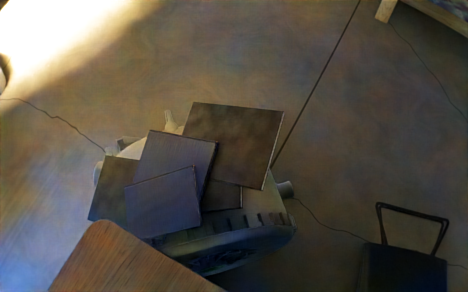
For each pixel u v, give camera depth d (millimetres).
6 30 1822
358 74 1722
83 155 1524
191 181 830
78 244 648
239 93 1662
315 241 1394
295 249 1381
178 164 874
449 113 1647
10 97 1640
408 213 1435
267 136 820
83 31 1807
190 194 823
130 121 1595
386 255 1320
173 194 842
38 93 1650
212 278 1331
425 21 1896
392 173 1515
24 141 1545
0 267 1306
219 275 1337
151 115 1609
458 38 1858
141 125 1588
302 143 1566
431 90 1699
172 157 887
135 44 1771
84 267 631
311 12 1881
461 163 1538
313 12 1881
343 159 1539
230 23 1834
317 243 1391
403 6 1936
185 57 1740
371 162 1535
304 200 1463
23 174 1480
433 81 1722
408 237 1399
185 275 632
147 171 907
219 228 873
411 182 1498
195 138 876
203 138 886
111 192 942
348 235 1404
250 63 1732
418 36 1844
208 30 1812
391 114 1635
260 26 1829
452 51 1814
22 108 1615
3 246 1344
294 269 1349
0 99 1635
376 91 1685
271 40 1793
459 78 1739
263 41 1789
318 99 1658
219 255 997
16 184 1460
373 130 1599
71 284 616
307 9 1889
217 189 836
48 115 1601
